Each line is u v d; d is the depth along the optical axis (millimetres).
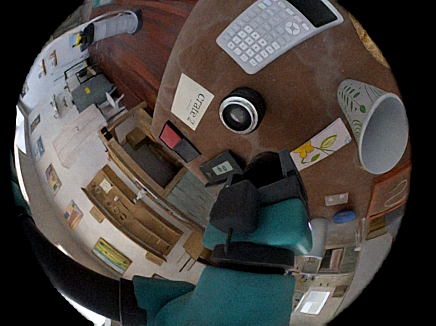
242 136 248
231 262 61
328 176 180
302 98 133
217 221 79
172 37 719
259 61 121
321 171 186
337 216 214
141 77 1263
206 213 1538
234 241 75
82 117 1344
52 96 880
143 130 1750
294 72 115
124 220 1561
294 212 61
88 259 811
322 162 174
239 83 173
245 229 73
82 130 1321
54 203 805
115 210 1534
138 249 1501
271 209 76
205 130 293
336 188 180
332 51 57
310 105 132
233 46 120
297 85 125
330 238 1454
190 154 403
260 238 65
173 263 1687
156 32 704
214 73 180
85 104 1346
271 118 186
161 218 1900
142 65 1102
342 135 118
